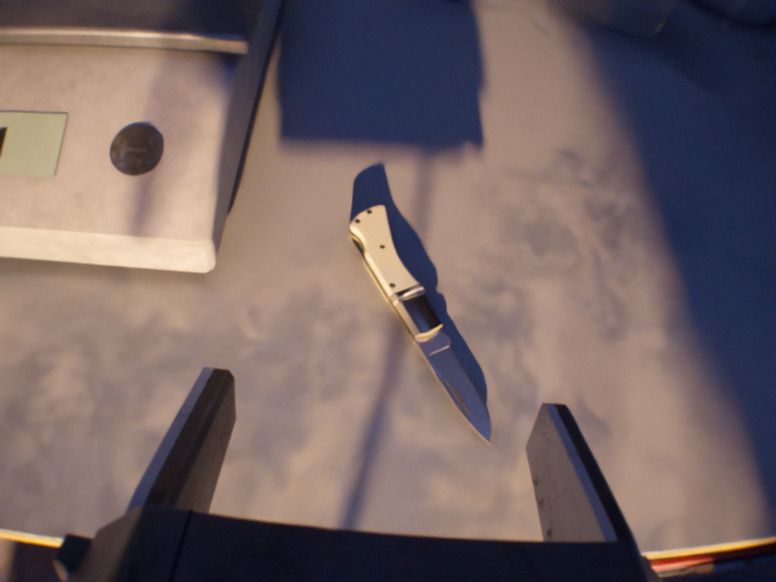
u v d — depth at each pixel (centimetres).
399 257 23.8
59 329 20.3
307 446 19.5
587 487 12.0
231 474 18.5
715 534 19.6
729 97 38.6
